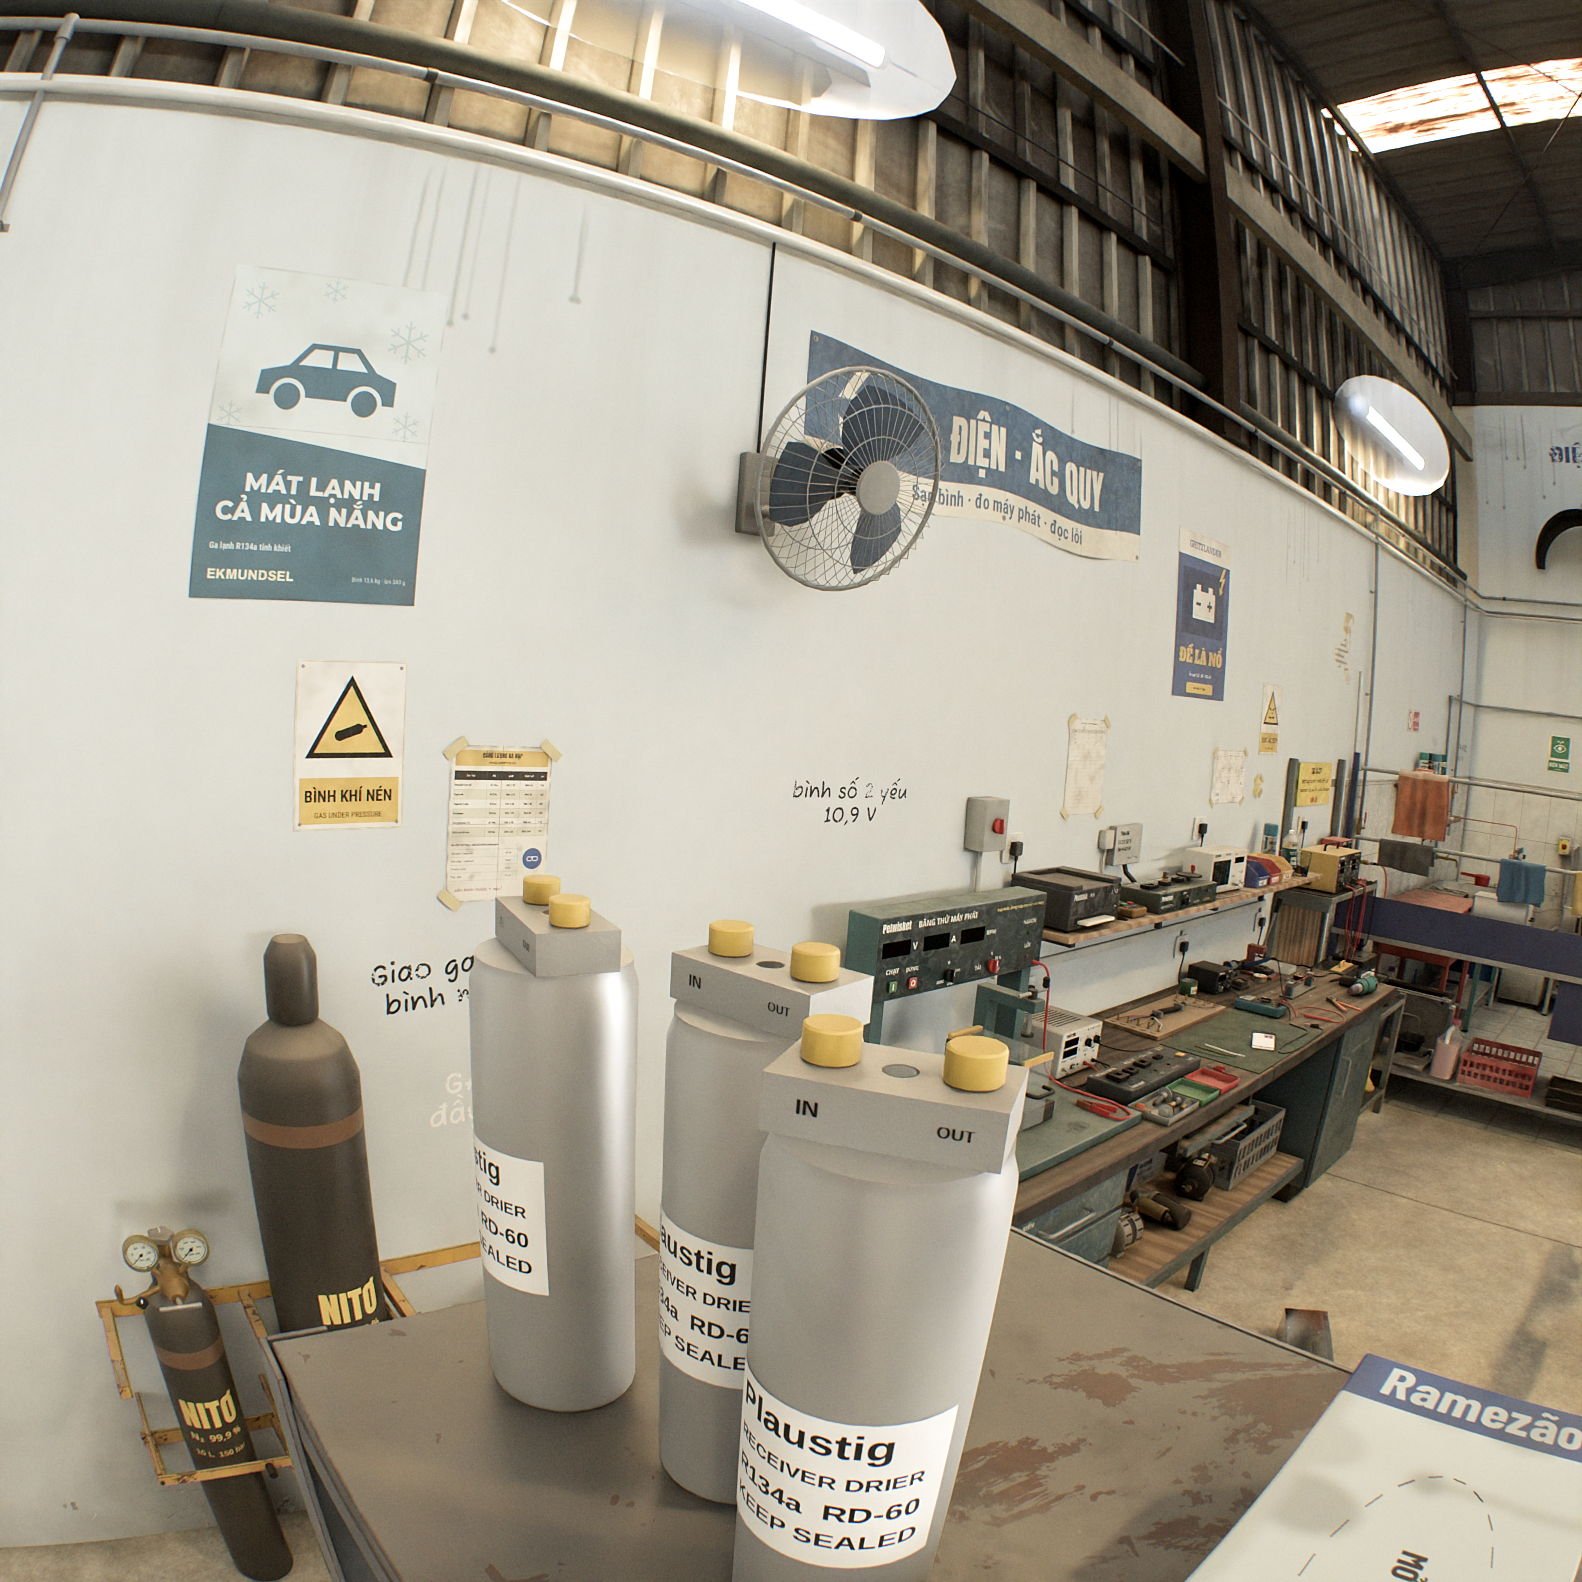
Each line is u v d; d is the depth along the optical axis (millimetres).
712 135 2052
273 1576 1433
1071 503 2883
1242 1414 356
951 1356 212
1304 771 4255
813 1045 231
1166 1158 3504
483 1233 357
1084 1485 322
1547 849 6239
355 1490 288
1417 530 5697
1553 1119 4006
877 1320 206
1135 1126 2380
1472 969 6316
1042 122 3031
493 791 1882
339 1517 391
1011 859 2880
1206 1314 443
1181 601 3363
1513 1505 192
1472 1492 205
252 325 1444
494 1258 352
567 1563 272
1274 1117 3407
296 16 1385
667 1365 316
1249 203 3620
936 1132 213
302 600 1598
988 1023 2435
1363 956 4302
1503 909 4108
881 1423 209
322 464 1579
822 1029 230
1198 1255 2924
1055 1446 349
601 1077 345
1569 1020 3713
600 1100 345
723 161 1937
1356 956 4302
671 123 1981
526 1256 344
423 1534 273
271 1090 1436
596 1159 347
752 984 299
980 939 2478
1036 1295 472
